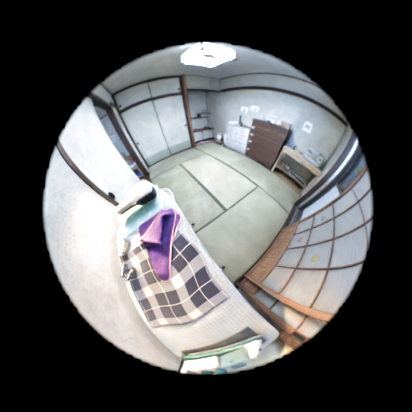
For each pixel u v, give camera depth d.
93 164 0.207
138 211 0.298
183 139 2.149
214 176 1.559
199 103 1.746
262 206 1.158
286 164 1.347
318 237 0.273
